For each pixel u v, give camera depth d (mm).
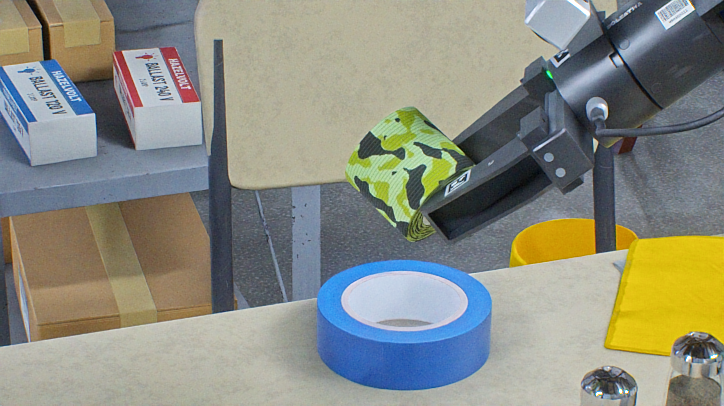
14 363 1312
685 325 1361
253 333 1352
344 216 3228
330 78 1743
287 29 1722
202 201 3277
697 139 3527
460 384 1292
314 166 1761
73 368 1307
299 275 2373
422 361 1275
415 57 1755
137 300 2495
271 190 3318
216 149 1735
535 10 984
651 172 3395
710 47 998
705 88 3750
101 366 1310
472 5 1754
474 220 1029
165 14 2735
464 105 1778
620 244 2479
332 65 1740
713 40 996
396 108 1764
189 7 2761
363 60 1745
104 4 2521
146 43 2631
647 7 1007
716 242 1479
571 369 1310
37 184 2221
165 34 2662
